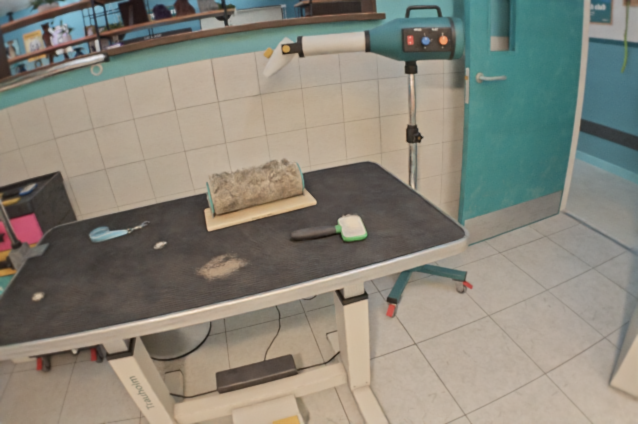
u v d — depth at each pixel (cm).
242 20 873.9
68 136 144.8
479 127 181.1
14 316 63.9
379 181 111.6
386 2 163.9
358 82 177.3
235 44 152.8
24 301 68.9
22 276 78.4
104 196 161.3
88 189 157.3
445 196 223.2
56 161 147.0
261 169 96.7
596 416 104.7
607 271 175.1
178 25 825.6
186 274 75.6
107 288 72.4
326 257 77.4
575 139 218.9
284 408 116.5
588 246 198.5
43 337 58.5
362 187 108.4
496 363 136.3
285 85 167.5
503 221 216.3
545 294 168.0
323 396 132.7
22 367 145.0
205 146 167.8
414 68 140.0
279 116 172.8
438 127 201.5
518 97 182.2
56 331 60.0
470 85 169.1
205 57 151.2
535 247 205.3
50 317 64.0
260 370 125.7
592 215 230.2
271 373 124.2
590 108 300.4
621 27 242.7
